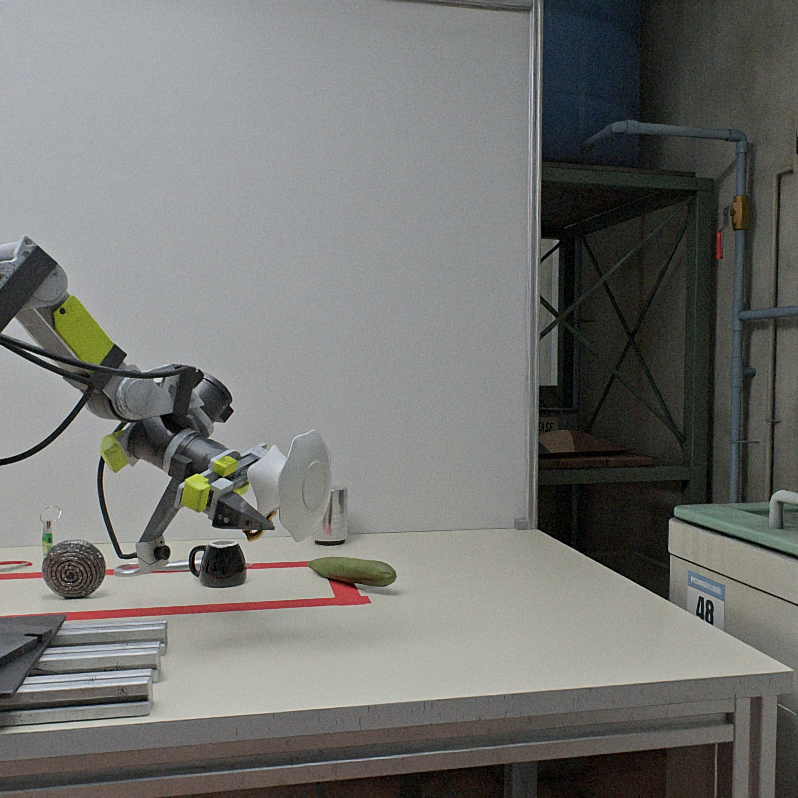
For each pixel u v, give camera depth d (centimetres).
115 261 131.4
